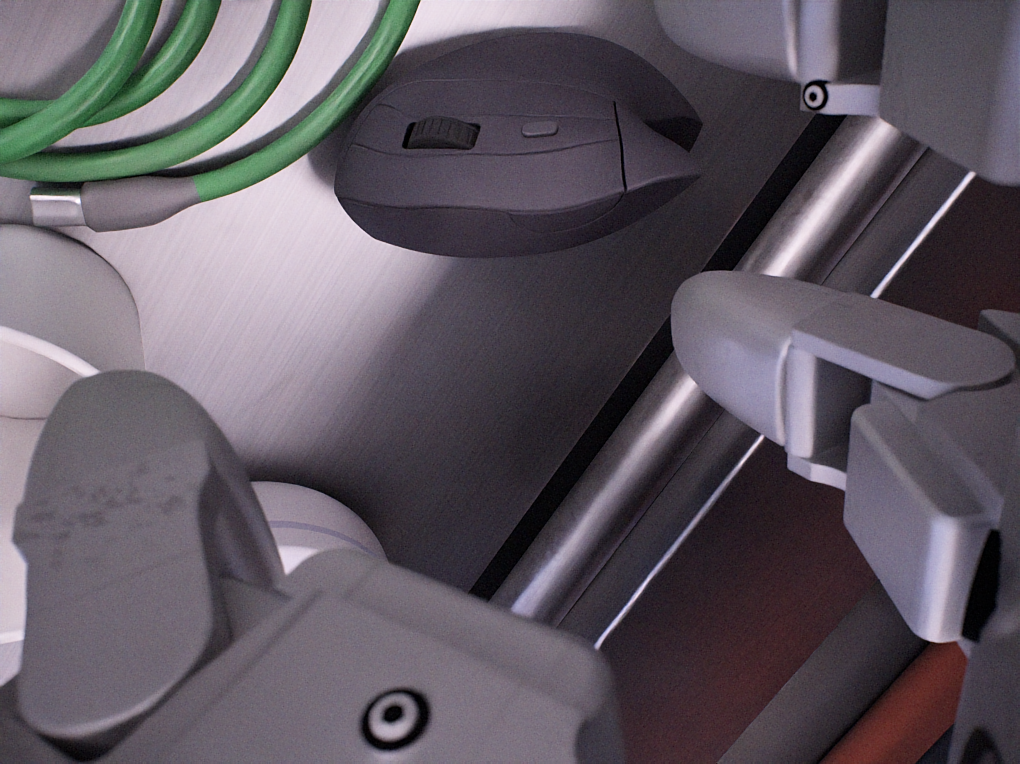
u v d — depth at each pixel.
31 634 0.052
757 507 0.375
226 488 0.069
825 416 0.128
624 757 0.050
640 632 0.390
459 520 0.333
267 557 0.075
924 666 0.424
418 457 0.312
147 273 0.251
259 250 0.258
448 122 0.215
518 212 0.210
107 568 0.055
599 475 0.359
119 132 0.231
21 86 0.219
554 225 0.214
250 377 0.276
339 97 0.237
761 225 0.643
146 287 0.253
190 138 0.230
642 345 0.321
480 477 0.326
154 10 0.214
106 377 0.085
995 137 0.069
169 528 0.058
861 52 0.099
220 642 0.050
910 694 0.420
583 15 0.256
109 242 0.243
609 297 0.306
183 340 0.264
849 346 0.114
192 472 0.063
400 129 0.224
